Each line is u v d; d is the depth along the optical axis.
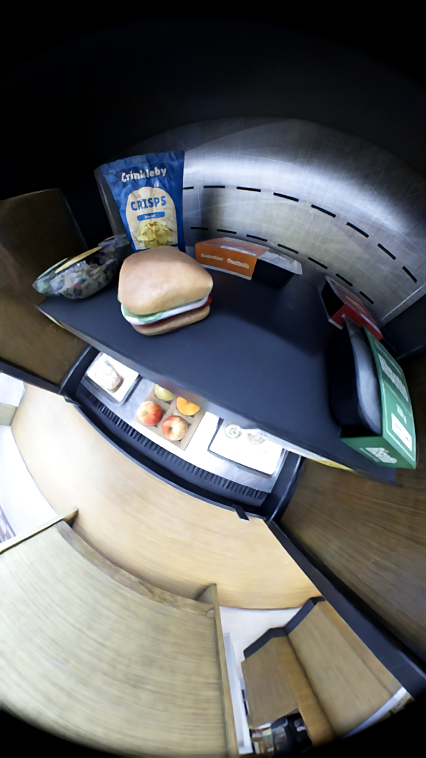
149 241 0.149
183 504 0.615
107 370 0.418
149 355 0.108
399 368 0.068
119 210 0.086
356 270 0.108
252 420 0.079
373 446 0.053
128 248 0.192
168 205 0.095
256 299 0.144
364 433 0.063
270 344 0.116
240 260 0.142
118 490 0.615
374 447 0.053
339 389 0.083
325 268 0.149
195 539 0.510
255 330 0.122
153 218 0.111
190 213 0.160
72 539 0.271
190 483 0.348
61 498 0.502
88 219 0.137
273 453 0.373
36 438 0.653
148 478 0.669
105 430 0.369
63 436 0.706
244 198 0.103
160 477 0.305
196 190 0.106
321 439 0.083
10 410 0.634
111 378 0.406
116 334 0.118
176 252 0.093
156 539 0.493
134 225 0.116
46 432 0.693
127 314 0.091
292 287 0.174
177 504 0.613
